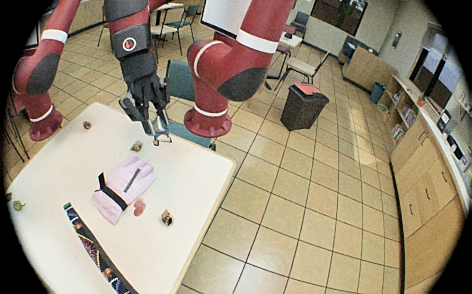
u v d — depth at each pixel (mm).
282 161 1983
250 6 438
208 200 667
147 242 518
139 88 382
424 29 2452
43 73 398
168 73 1200
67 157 613
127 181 581
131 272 442
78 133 704
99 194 524
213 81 581
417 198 1516
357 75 4125
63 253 392
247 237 1383
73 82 2121
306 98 2017
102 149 689
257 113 2436
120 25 300
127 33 292
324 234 1514
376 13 4309
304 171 1958
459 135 1464
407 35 3239
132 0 283
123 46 302
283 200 1671
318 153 2198
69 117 1702
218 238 1332
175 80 1213
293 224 1530
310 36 5660
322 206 1710
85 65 2469
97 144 697
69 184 548
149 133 425
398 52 3691
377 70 3839
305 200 1718
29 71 359
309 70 2701
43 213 438
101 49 2938
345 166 2163
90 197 549
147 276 449
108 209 518
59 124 689
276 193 1706
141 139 773
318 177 1945
